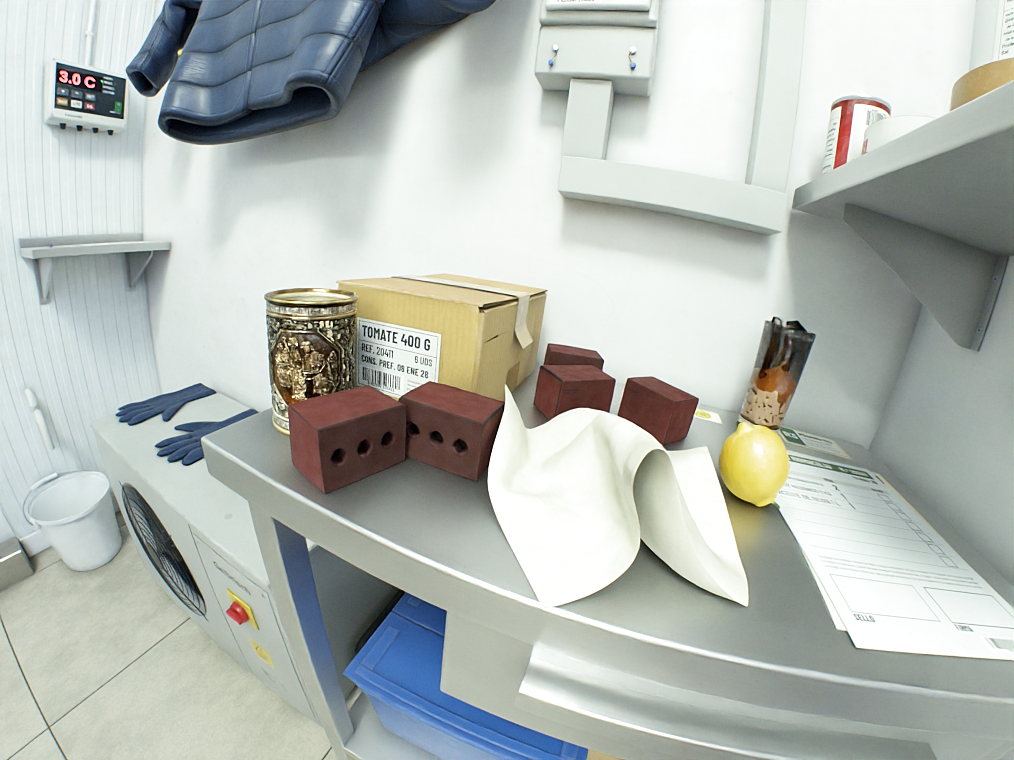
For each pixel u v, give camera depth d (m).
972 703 0.100
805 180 0.406
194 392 0.940
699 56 0.407
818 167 0.393
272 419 0.318
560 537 0.227
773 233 0.420
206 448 0.273
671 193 0.437
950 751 0.114
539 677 0.195
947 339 0.324
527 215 0.570
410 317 0.348
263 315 0.858
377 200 0.657
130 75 0.567
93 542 0.831
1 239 0.612
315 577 0.564
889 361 0.417
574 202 0.539
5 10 0.418
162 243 0.931
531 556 0.215
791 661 0.144
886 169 0.208
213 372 1.023
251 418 0.320
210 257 0.892
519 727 0.437
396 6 0.464
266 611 0.498
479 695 0.244
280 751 0.592
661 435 0.385
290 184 0.722
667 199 0.441
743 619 0.174
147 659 0.674
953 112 0.132
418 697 0.461
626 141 0.485
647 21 0.365
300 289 0.328
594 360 0.495
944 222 0.241
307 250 0.750
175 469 0.629
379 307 0.357
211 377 1.036
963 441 0.277
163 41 0.555
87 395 0.955
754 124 0.402
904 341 0.401
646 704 0.178
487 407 0.298
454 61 0.532
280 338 0.278
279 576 0.348
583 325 0.588
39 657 0.543
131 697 0.573
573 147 0.471
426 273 0.662
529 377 0.544
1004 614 0.141
